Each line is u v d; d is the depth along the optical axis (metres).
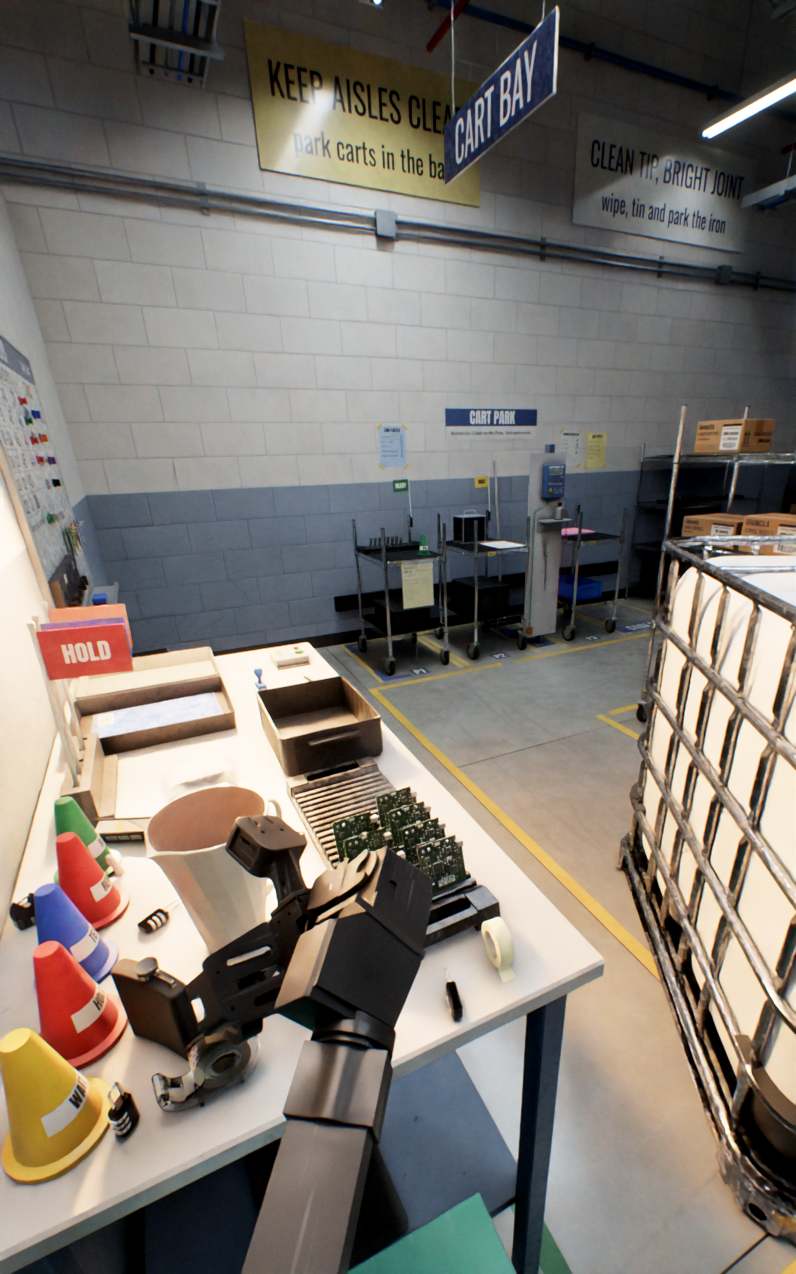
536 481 4.022
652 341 4.964
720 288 5.074
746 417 2.767
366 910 0.336
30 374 2.285
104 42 2.900
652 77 4.153
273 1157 1.067
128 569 3.817
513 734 3.166
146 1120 0.552
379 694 3.718
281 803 1.045
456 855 0.804
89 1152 0.525
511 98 2.295
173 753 1.228
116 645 0.928
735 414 5.695
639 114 4.209
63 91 2.899
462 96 3.663
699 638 1.460
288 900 0.412
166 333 3.445
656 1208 1.190
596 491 5.285
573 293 4.487
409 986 0.331
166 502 3.772
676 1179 1.237
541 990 0.677
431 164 3.725
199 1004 0.667
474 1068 1.466
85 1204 0.491
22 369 2.112
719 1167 1.255
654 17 4.011
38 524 1.725
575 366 4.726
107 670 0.935
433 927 0.724
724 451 2.525
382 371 4.070
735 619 1.308
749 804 1.133
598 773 2.772
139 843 0.946
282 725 1.316
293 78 3.266
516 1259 1.073
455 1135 1.104
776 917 1.072
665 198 4.524
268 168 3.364
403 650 4.525
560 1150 1.292
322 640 4.615
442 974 0.699
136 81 3.001
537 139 3.964
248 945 0.397
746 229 4.957
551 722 3.294
